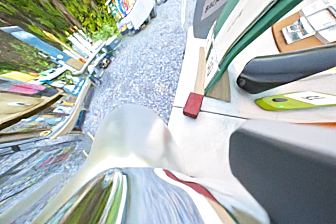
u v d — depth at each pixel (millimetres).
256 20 96
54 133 1264
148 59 1679
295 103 204
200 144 271
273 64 183
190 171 243
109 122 72
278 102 211
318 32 274
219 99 297
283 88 236
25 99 1198
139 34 2730
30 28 6744
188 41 482
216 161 224
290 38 288
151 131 64
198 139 280
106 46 1895
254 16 96
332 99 199
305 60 173
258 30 90
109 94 1669
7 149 2047
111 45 1914
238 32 107
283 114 213
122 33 3654
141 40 2289
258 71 191
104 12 7985
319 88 224
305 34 276
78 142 1611
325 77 231
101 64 2009
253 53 312
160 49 1712
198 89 328
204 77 337
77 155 1441
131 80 1587
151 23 3175
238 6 145
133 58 1898
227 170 199
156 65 1530
